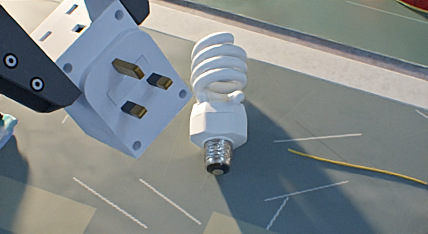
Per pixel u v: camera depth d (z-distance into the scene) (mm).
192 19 865
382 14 885
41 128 763
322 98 797
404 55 846
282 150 754
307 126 773
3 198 711
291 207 713
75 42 428
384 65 840
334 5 893
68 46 428
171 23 860
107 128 452
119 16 445
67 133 760
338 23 874
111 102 443
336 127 773
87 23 435
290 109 787
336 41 857
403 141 765
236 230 696
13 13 863
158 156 745
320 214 709
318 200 719
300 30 866
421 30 871
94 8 443
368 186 730
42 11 867
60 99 419
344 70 822
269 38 850
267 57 831
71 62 429
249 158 747
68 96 422
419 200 721
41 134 758
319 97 798
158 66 457
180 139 759
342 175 737
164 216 704
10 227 692
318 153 753
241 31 855
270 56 833
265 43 845
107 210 706
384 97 801
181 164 740
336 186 729
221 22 875
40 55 415
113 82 441
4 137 748
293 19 877
